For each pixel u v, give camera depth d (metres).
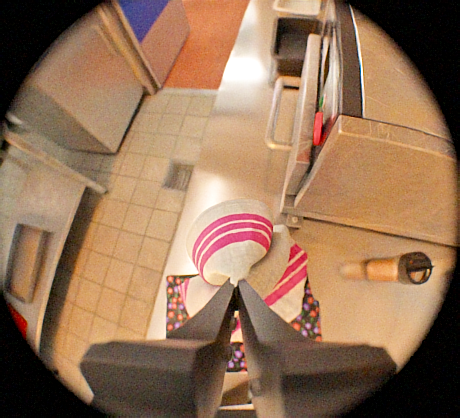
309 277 0.366
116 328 1.253
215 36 1.893
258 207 0.246
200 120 1.609
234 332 0.333
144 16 1.306
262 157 0.447
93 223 1.493
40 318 1.093
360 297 0.343
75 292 1.362
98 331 1.262
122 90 1.479
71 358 1.230
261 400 0.060
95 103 1.275
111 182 1.570
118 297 1.309
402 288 0.334
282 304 0.340
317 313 0.331
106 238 1.442
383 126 0.151
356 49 0.177
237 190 0.434
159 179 1.512
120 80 1.433
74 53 1.017
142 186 1.517
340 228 0.382
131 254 1.380
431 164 0.152
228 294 0.094
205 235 0.198
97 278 1.367
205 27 1.964
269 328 0.069
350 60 0.174
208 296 0.161
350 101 0.161
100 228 1.472
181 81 1.767
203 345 0.051
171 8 1.565
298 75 0.498
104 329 1.261
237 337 0.331
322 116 0.206
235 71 0.531
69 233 1.503
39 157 0.978
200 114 1.626
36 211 1.310
